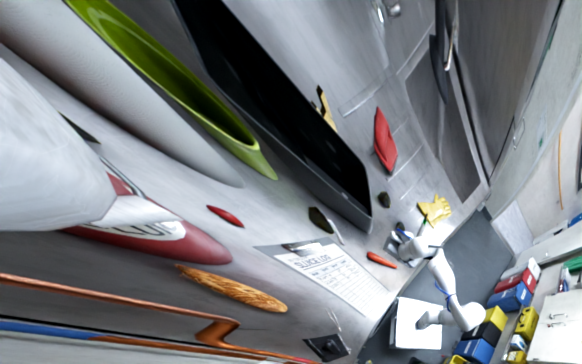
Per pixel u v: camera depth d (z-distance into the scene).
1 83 0.157
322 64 0.600
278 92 0.482
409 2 0.792
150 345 0.355
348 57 0.642
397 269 0.749
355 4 0.673
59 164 0.160
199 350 0.370
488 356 1.805
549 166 2.350
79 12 0.403
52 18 0.358
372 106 0.669
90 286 0.411
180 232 0.398
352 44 0.654
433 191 0.833
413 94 0.806
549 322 1.169
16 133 0.154
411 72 0.778
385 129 0.632
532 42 0.843
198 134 0.447
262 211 0.491
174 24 0.481
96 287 0.412
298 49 0.575
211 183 0.464
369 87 0.668
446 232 0.932
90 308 0.411
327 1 0.630
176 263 0.437
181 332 0.438
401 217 0.721
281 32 0.562
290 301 0.504
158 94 0.457
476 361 1.835
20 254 0.397
